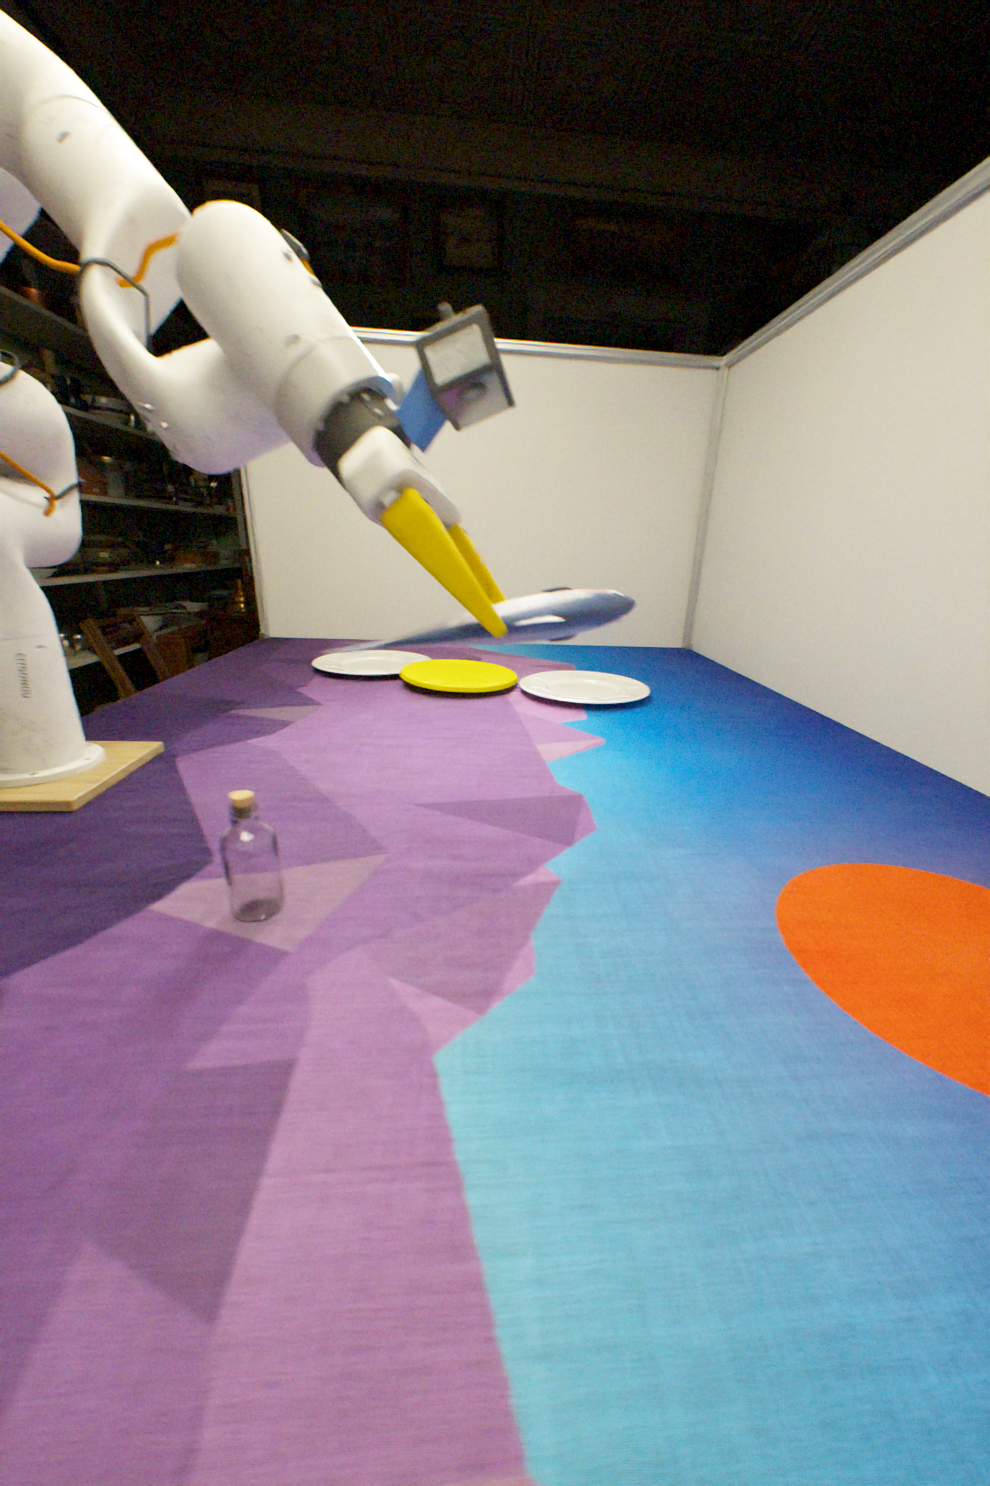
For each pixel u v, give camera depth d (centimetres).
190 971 38.5
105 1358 20.4
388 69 266.0
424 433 36.2
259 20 243.5
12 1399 19.4
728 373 149.7
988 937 45.6
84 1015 34.7
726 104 278.0
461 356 32.7
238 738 82.5
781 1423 19.6
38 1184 25.7
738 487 143.6
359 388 34.8
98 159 39.0
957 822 65.7
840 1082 32.4
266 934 42.4
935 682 81.9
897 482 89.5
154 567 274.0
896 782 76.8
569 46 249.6
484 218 317.8
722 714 105.7
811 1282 23.4
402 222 314.6
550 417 151.5
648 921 45.8
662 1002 37.6
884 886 52.1
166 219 41.5
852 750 88.9
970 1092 32.2
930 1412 20.0
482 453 153.0
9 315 189.6
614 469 157.4
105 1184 25.8
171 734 82.9
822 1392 20.3
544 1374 20.5
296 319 33.2
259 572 156.6
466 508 157.5
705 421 155.3
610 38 244.8
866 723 96.3
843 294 102.9
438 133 300.0
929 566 83.1
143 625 234.8
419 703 104.2
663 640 175.9
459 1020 35.5
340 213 311.3
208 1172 26.5
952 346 79.3
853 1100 31.4
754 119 286.7
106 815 58.8
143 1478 17.9
